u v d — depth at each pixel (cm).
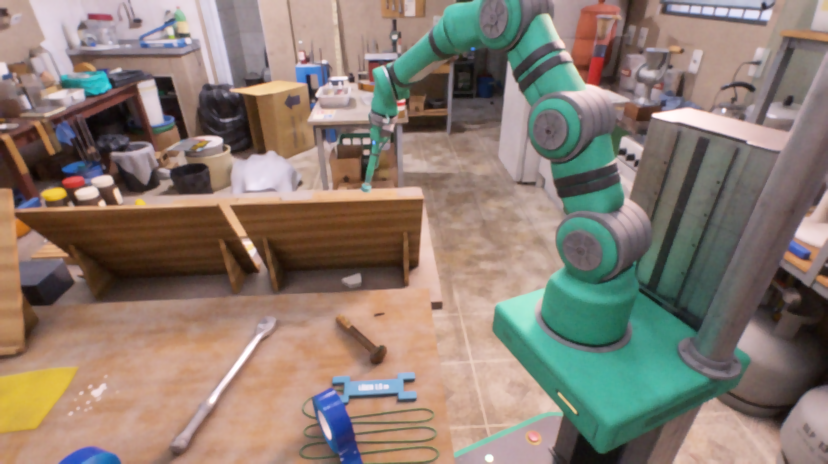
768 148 63.1
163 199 164.5
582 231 67.6
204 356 87.3
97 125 411.9
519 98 341.5
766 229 58.1
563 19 301.8
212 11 444.6
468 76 636.8
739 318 65.0
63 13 405.8
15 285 87.8
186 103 436.4
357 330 89.9
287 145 422.2
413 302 101.2
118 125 420.8
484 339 210.4
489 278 253.3
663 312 82.9
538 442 134.9
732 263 63.6
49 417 75.7
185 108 438.8
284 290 115.4
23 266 113.2
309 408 76.4
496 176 384.7
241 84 606.2
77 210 93.0
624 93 272.7
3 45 342.1
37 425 74.2
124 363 86.0
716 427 168.8
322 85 440.2
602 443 65.0
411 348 88.6
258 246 110.1
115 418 75.3
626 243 65.5
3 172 336.6
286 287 116.5
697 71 238.5
